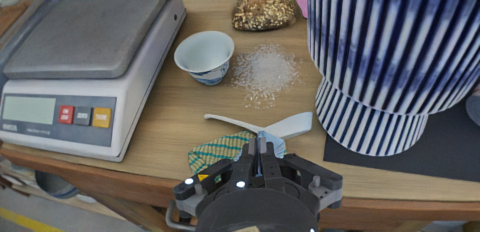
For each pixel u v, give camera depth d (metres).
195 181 0.218
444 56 0.162
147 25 0.386
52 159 0.382
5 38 0.478
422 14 0.146
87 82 0.357
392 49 0.177
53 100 0.359
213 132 0.370
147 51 0.383
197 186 0.211
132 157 0.365
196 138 0.368
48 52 0.382
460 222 0.670
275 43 0.450
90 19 0.413
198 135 0.370
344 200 0.294
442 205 0.269
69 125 0.348
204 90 0.413
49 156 0.386
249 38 0.466
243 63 0.434
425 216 0.287
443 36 0.150
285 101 0.382
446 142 0.307
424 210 0.273
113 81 0.349
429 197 0.277
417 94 0.200
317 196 0.194
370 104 0.231
